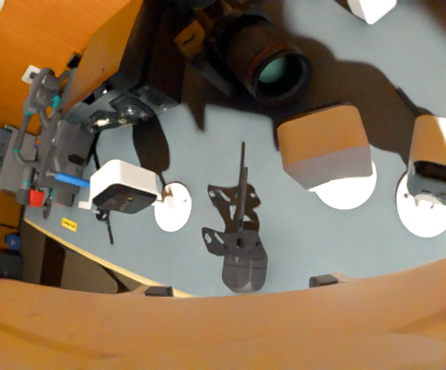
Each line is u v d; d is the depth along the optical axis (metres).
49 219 0.578
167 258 0.315
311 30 0.269
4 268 3.012
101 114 0.368
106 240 0.399
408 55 0.194
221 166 0.300
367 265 0.190
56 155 0.421
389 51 0.207
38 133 0.735
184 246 0.304
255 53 0.214
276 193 0.255
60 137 0.429
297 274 0.224
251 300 0.062
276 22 0.303
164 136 0.369
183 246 0.305
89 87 0.316
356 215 0.206
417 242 0.169
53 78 0.413
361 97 0.221
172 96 0.354
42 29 0.578
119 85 0.299
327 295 0.058
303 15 0.280
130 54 0.289
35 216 0.664
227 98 0.318
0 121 1.468
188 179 0.324
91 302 0.061
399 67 0.200
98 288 1.885
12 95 1.047
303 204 0.237
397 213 0.185
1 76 0.835
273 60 0.207
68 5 0.494
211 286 0.272
